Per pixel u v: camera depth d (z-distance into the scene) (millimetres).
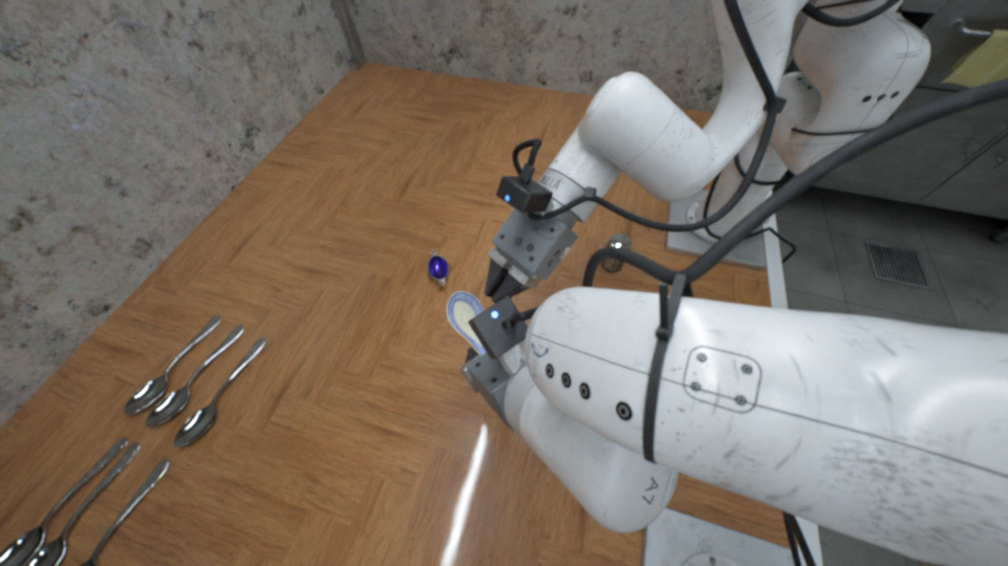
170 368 654
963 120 1313
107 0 621
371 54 1219
